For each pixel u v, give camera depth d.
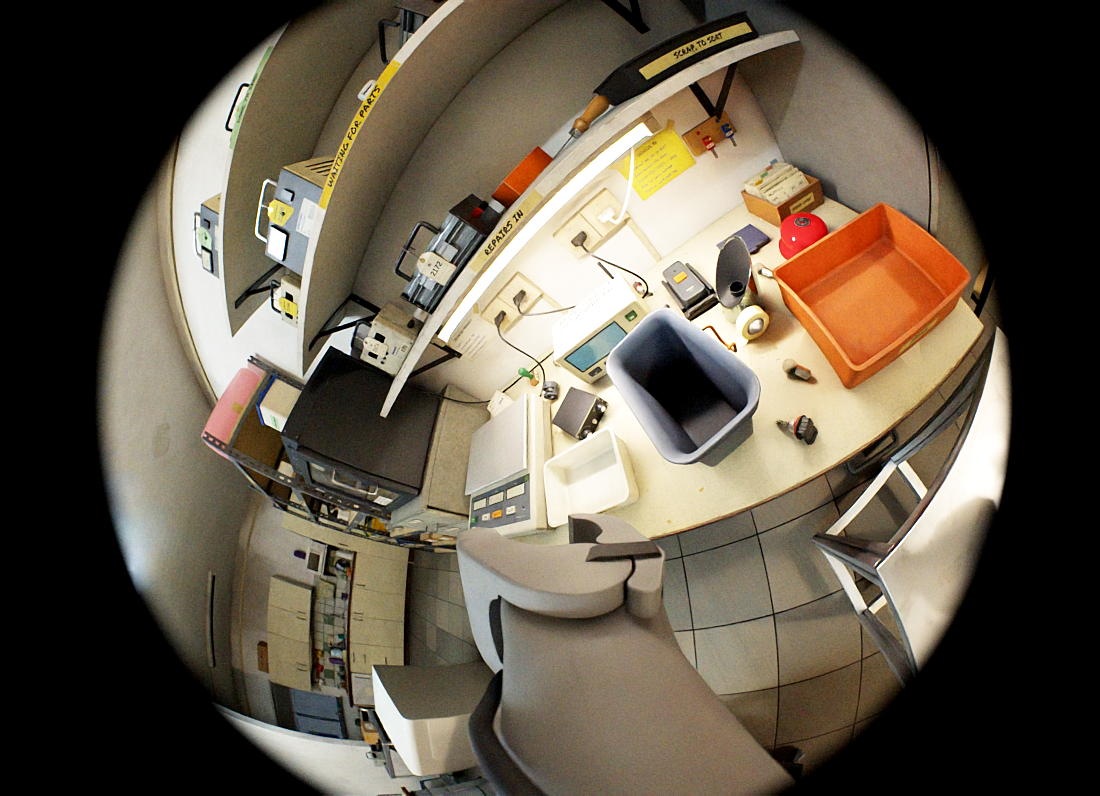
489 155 0.389
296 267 0.302
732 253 0.313
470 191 0.449
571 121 0.339
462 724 0.511
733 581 0.698
